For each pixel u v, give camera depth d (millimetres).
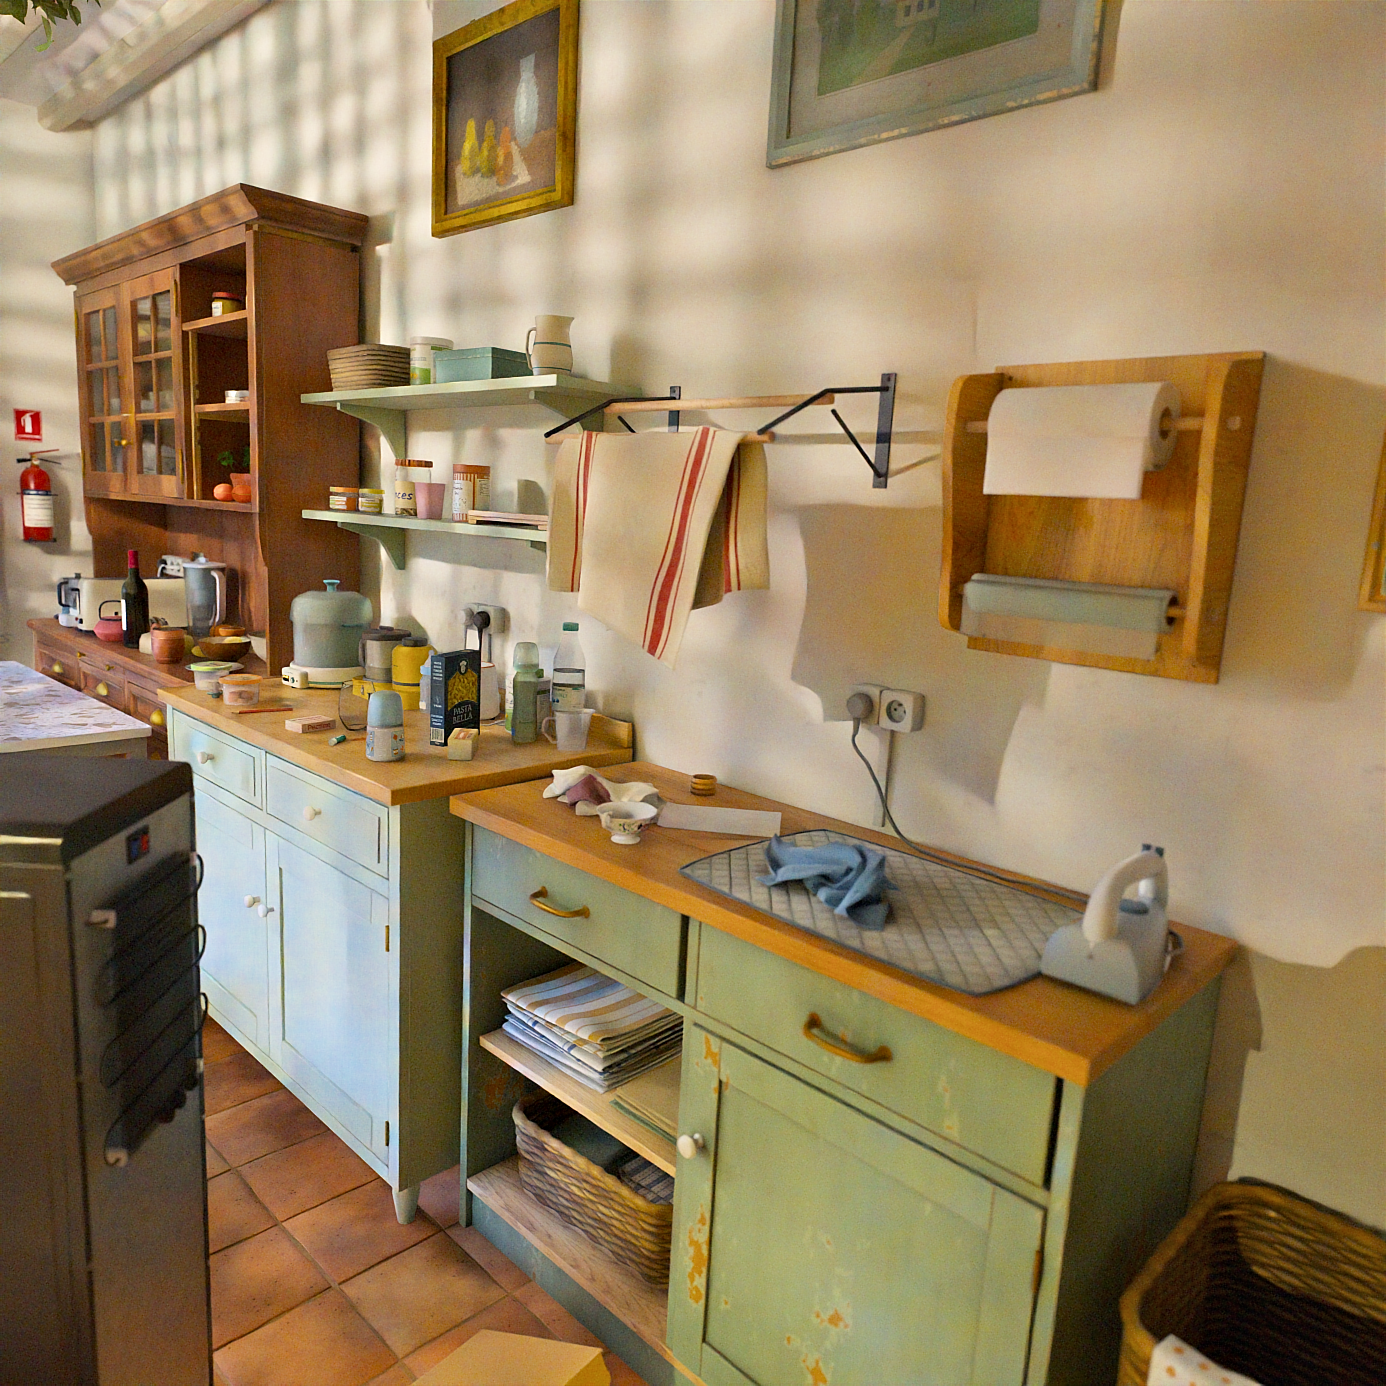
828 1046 1277
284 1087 2480
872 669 1809
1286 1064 1397
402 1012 1925
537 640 2472
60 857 1104
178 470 3110
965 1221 1222
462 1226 2035
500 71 2362
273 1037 2339
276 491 2775
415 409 2733
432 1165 2034
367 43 2757
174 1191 1412
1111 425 1330
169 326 3777
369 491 2587
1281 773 1370
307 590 2882
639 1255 1756
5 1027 1137
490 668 2413
